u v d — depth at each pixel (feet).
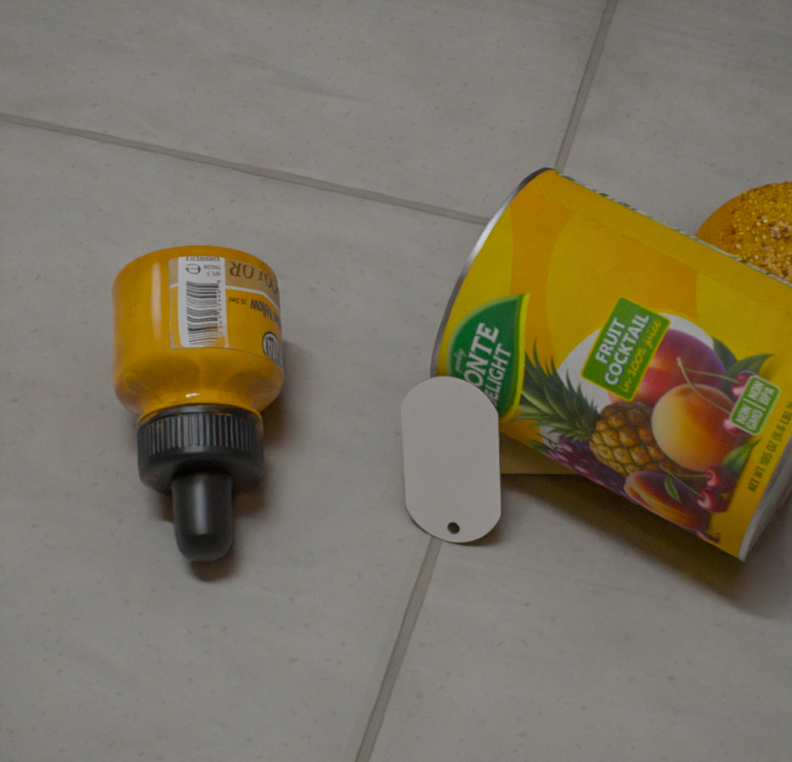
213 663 1.423
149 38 1.932
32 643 1.434
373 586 1.471
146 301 1.467
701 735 1.377
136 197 1.769
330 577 1.477
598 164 1.798
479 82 1.880
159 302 1.461
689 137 1.825
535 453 1.554
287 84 1.879
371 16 1.953
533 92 1.870
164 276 1.469
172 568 1.483
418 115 1.846
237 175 1.788
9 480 1.542
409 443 1.482
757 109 1.855
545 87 1.875
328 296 1.681
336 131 1.830
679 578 1.474
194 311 1.452
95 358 1.632
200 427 1.434
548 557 1.489
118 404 1.597
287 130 1.831
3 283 1.695
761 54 1.915
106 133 1.831
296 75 1.888
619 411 1.364
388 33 1.934
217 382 1.454
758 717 1.386
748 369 1.323
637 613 1.452
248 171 1.792
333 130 1.831
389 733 1.382
